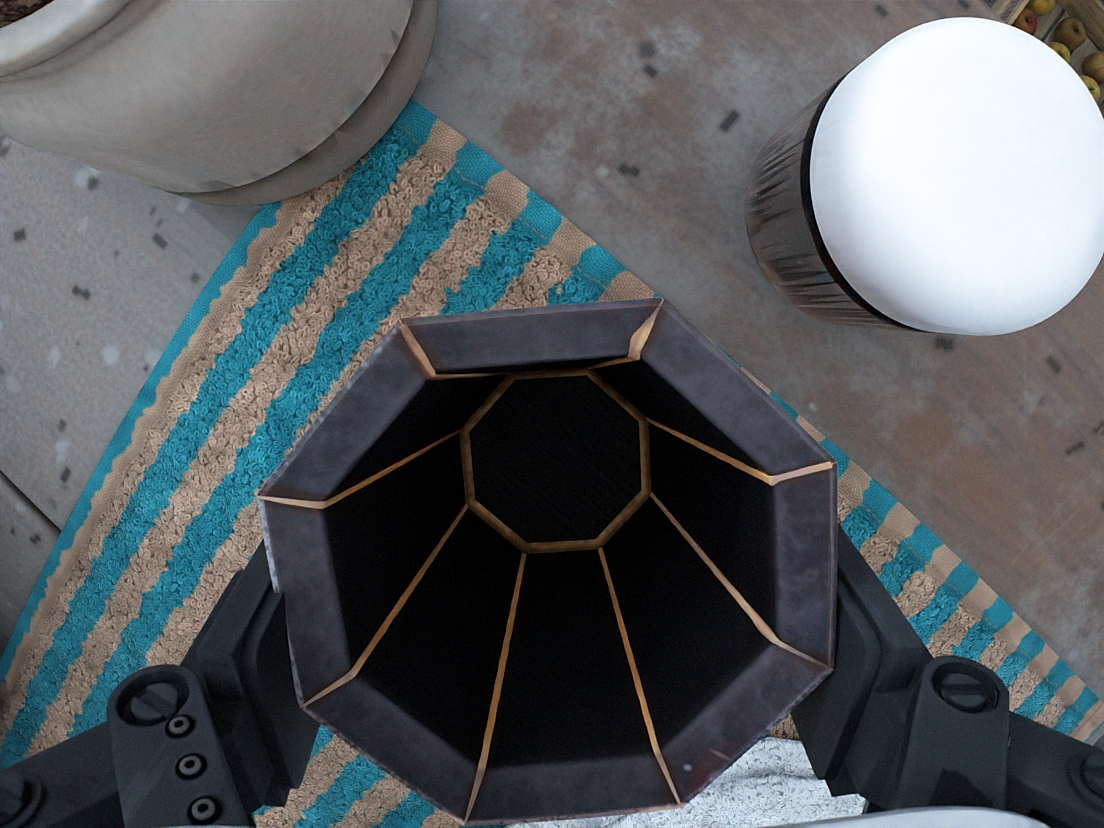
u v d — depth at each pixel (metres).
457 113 0.171
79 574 0.186
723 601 0.112
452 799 0.094
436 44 0.168
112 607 0.188
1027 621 0.192
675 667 0.110
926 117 0.096
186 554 0.185
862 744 0.083
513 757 0.100
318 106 0.130
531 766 0.098
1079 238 0.098
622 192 0.174
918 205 0.098
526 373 0.164
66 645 0.190
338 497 0.096
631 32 0.168
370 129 0.156
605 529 0.171
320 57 0.117
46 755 0.064
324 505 0.092
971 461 0.184
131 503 0.182
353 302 0.174
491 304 0.174
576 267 0.173
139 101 0.097
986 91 0.095
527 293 0.174
